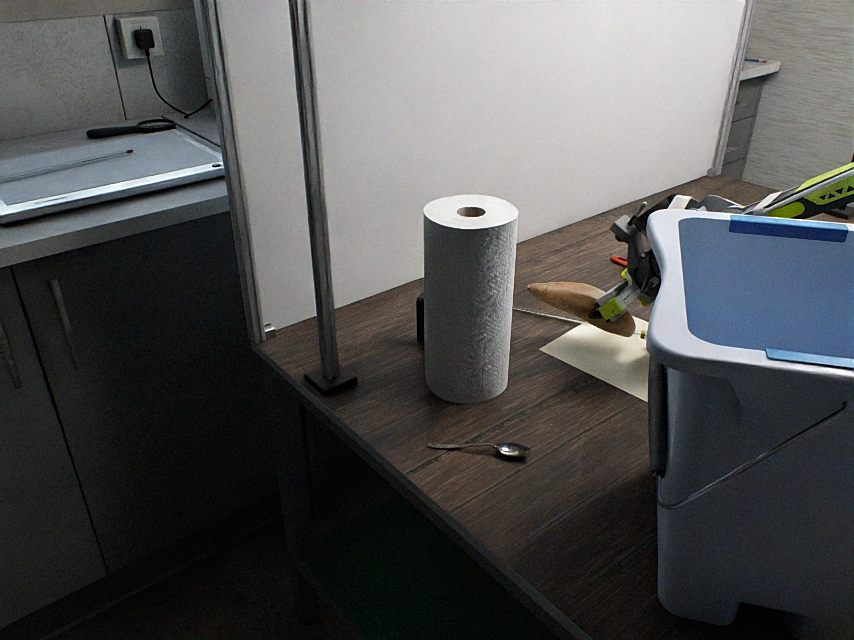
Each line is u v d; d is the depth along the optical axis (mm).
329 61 1127
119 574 1596
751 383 564
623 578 802
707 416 618
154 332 1350
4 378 1210
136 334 1329
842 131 2294
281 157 1139
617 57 1554
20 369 1220
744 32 1796
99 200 1236
